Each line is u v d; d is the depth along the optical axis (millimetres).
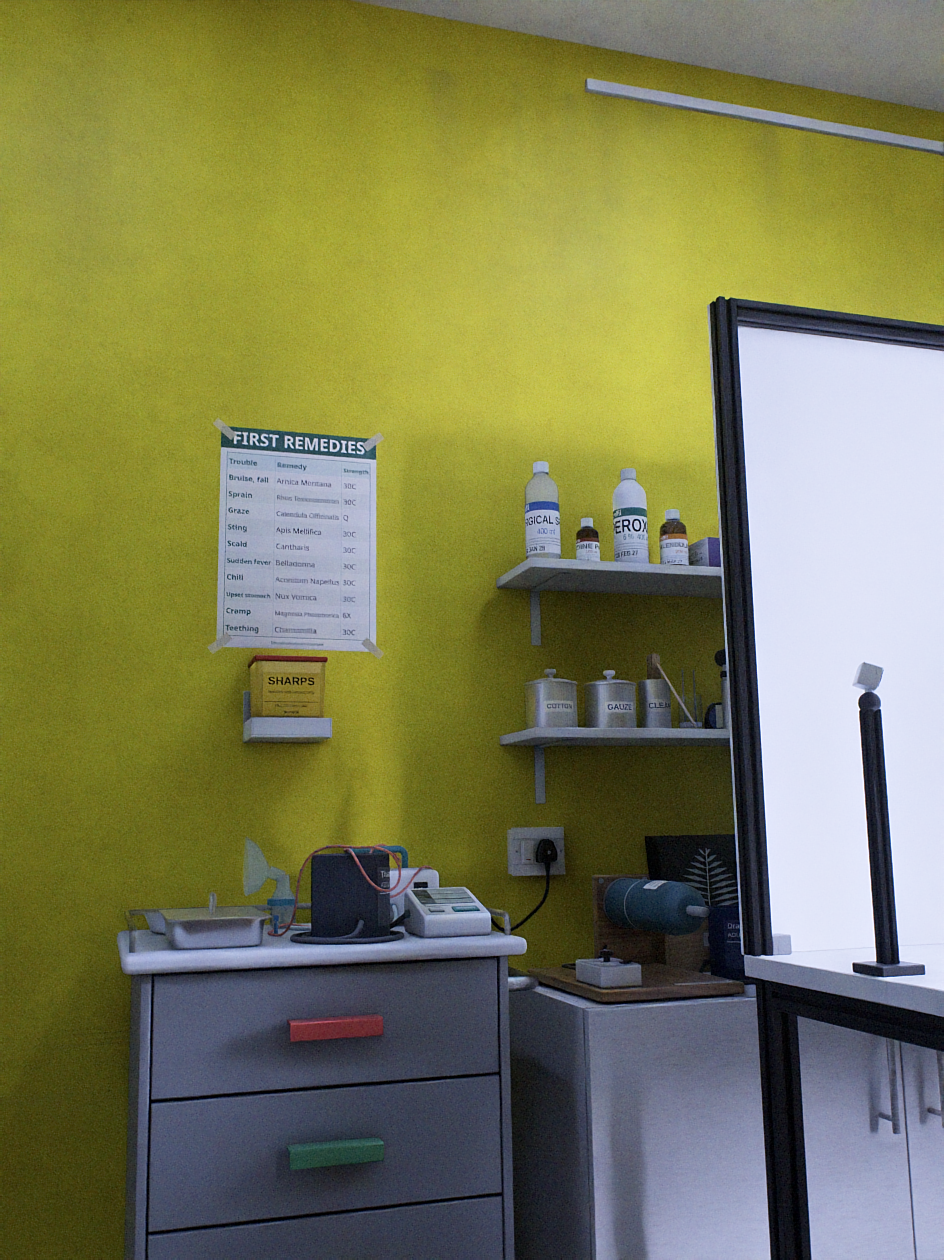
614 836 2353
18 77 2240
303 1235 1610
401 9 2504
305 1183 1621
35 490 2130
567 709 2192
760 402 1809
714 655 2482
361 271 2383
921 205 2836
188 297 2270
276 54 2403
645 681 2298
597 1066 1802
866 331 1854
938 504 1881
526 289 2487
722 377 1762
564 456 2452
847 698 1773
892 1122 1891
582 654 2394
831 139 2787
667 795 2400
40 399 2158
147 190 2279
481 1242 1678
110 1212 1983
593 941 2306
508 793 2302
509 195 2510
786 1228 1559
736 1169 1841
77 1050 2007
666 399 2545
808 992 1522
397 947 1690
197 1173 1583
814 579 1788
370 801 2220
